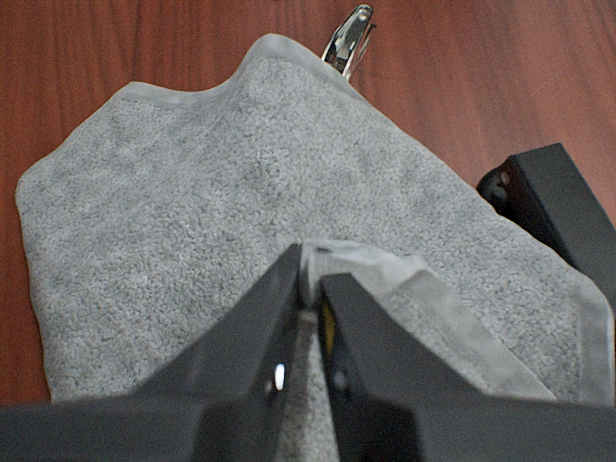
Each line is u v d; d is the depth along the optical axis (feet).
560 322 0.613
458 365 0.554
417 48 0.932
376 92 0.900
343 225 0.690
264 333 0.284
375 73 0.914
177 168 0.685
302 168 0.634
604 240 0.642
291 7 0.973
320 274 0.353
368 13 0.882
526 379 0.554
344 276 0.351
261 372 0.265
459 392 0.237
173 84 0.916
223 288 0.632
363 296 0.324
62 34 0.964
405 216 0.731
